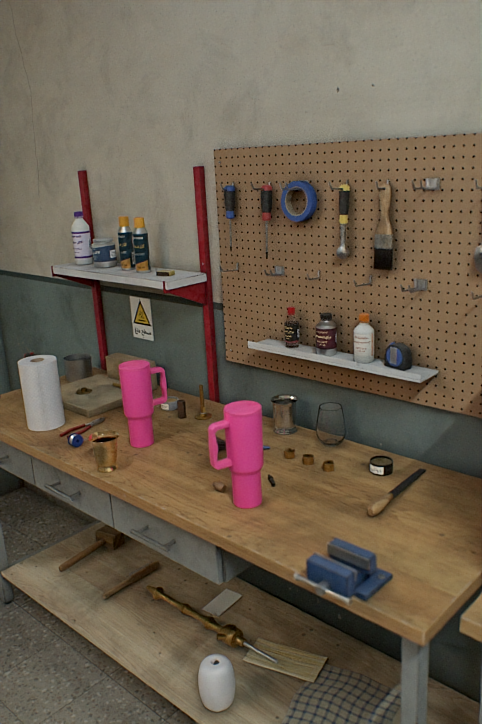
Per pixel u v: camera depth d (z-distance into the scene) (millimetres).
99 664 2417
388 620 1303
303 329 2091
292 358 2153
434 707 1956
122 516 1924
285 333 2068
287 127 1970
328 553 1505
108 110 2495
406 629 1278
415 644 1325
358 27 1742
